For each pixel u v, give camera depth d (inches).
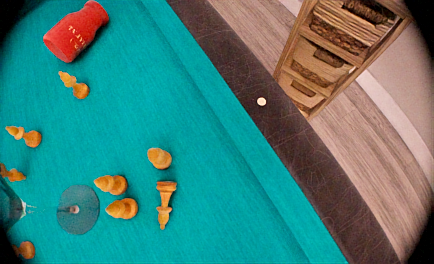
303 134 11.63
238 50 13.59
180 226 11.60
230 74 12.95
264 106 12.19
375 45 24.21
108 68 15.18
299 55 30.44
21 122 13.90
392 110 42.51
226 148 13.03
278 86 13.01
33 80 15.10
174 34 14.07
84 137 13.42
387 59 38.33
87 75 15.03
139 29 16.37
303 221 10.10
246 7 56.40
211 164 12.71
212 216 11.75
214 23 14.38
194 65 13.19
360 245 9.61
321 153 11.31
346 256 9.47
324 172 10.89
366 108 45.81
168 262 10.97
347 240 9.72
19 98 14.60
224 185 12.30
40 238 11.29
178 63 15.17
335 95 31.21
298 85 35.63
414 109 37.56
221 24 14.45
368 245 9.58
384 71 40.38
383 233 10.02
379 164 41.50
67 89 14.69
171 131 13.45
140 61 15.30
